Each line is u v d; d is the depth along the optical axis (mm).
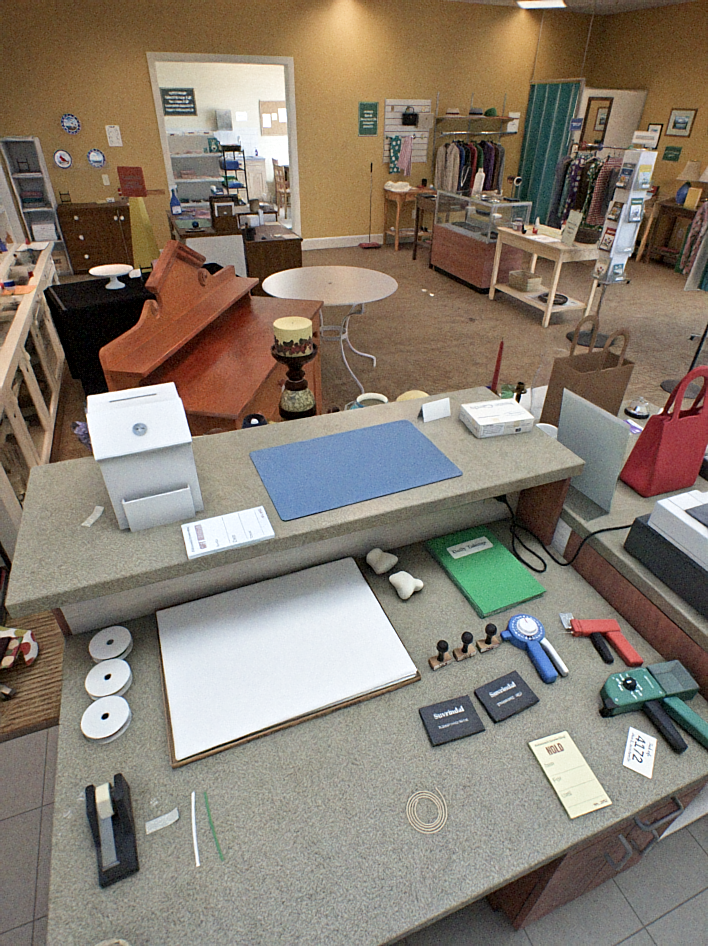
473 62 7227
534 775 982
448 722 1052
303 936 787
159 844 883
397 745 1027
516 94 7672
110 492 1023
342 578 1357
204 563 1028
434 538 1518
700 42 6403
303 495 1173
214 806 933
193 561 1015
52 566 991
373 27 6586
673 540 1150
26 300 3249
